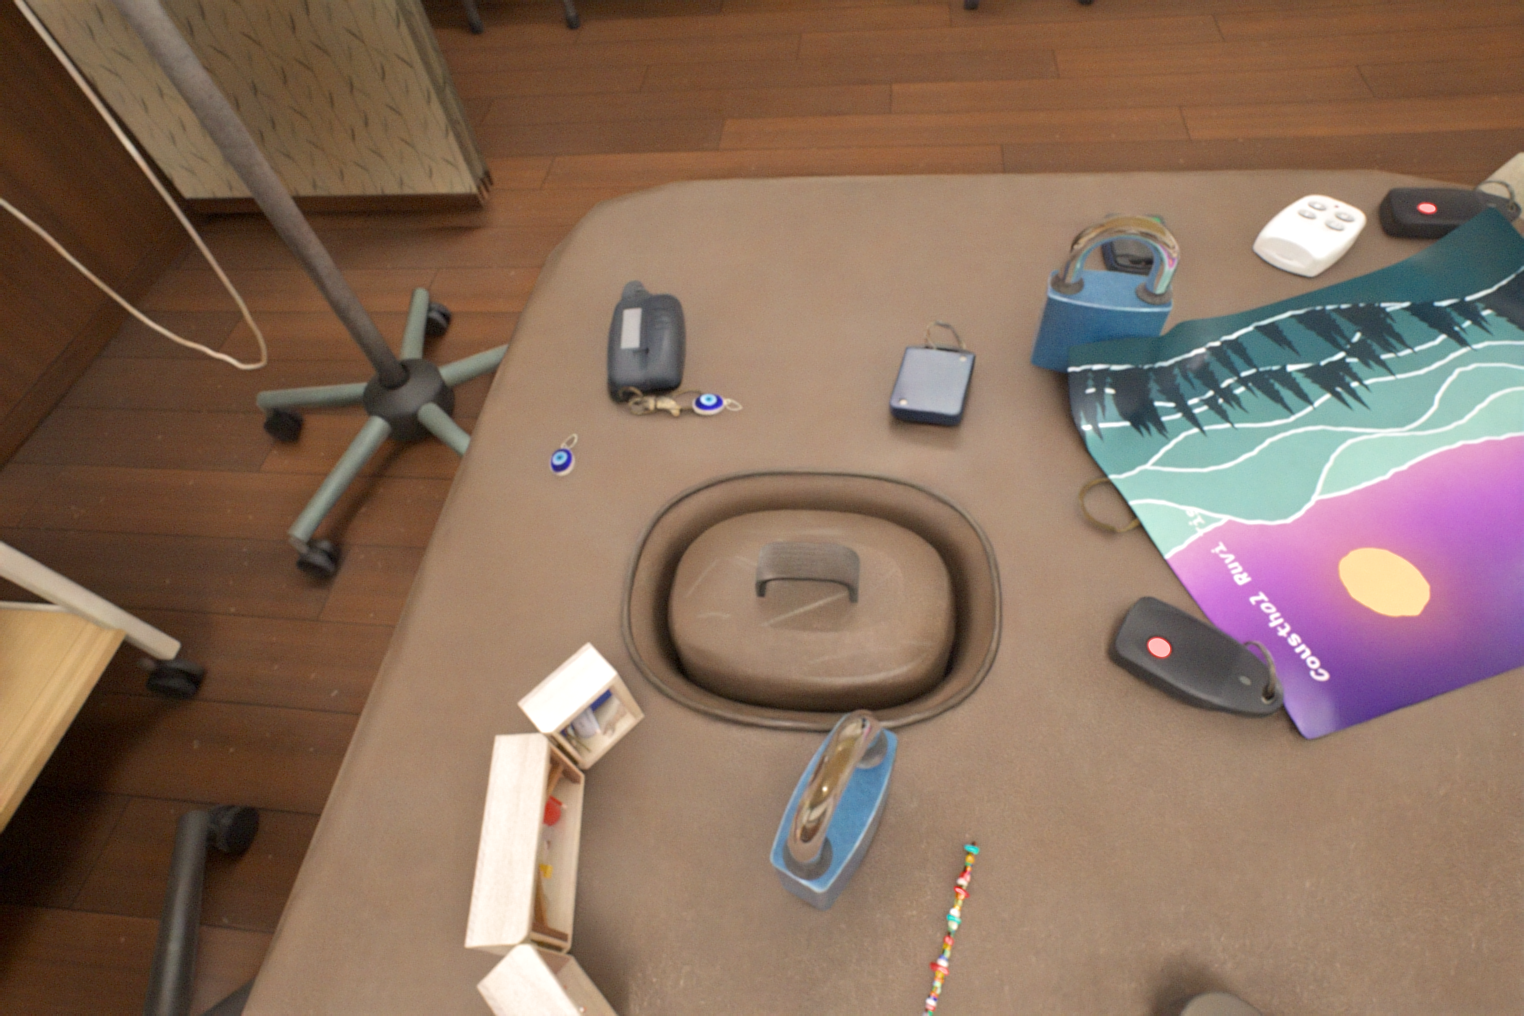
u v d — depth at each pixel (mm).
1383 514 363
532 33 1958
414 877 313
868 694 356
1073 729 323
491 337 1325
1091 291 394
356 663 998
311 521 1025
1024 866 295
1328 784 301
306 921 310
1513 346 413
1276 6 1695
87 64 1316
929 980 277
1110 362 402
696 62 1795
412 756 342
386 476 1172
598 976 287
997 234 503
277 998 295
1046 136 1505
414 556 1084
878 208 530
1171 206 504
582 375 464
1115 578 360
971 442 412
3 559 755
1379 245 465
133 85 1337
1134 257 461
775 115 1635
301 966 300
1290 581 348
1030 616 354
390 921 304
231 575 1095
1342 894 280
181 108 1363
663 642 393
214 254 1543
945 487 399
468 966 293
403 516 1126
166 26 710
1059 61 1654
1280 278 456
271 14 1211
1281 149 1415
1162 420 405
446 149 1372
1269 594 346
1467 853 284
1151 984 270
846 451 416
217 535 1138
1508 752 302
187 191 1512
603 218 554
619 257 525
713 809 318
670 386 444
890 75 1684
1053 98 1577
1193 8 1724
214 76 1306
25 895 873
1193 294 456
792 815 267
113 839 899
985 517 387
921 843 304
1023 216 511
